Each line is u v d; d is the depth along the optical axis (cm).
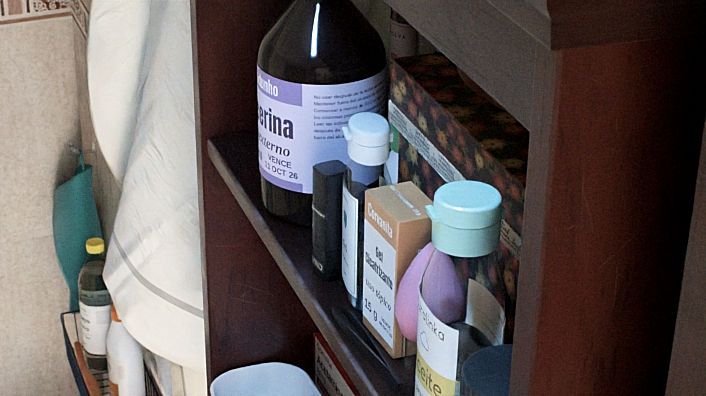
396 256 81.3
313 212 91.1
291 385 122.6
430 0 63.7
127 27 132.6
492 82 59.0
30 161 283.9
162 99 127.5
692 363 51.8
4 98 275.6
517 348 60.7
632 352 61.0
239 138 110.7
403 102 85.8
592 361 60.5
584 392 61.3
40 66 274.8
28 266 295.3
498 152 75.3
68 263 275.7
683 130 56.0
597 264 58.0
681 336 52.2
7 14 267.5
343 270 89.9
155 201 131.6
